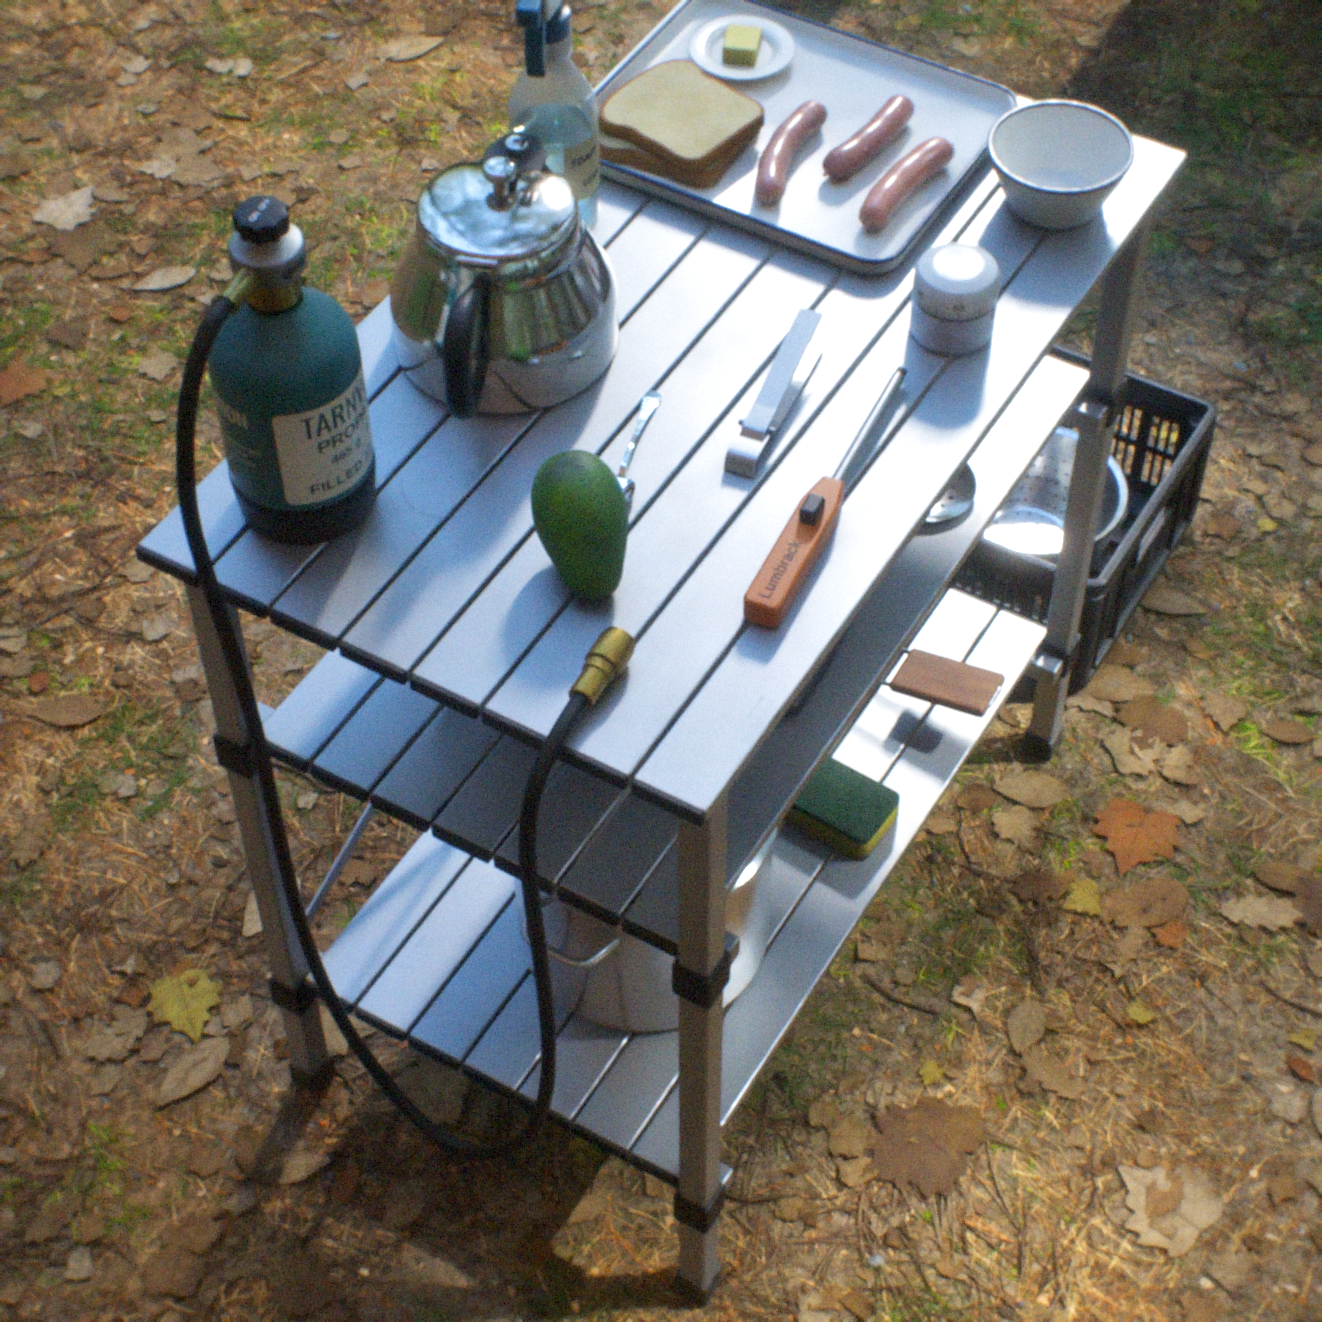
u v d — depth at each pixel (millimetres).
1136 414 2806
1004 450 2066
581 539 1631
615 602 1664
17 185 3078
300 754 1862
